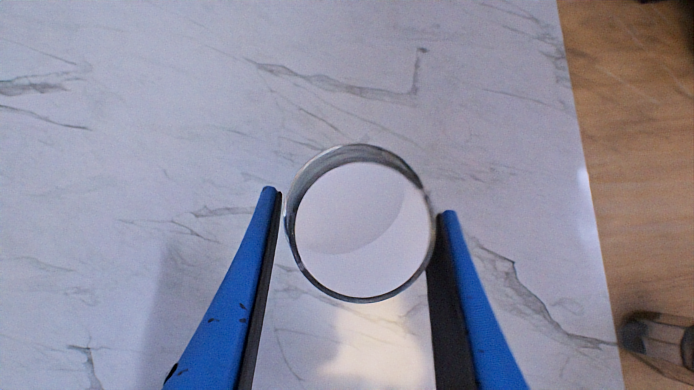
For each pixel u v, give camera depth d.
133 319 0.287
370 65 0.317
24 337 0.280
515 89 0.326
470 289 0.104
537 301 0.312
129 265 0.290
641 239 0.325
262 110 0.307
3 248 0.284
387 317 0.302
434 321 0.114
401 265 0.099
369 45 0.319
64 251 0.287
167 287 0.291
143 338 0.286
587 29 0.337
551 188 0.321
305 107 0.310
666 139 0.334
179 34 0.307
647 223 0.326
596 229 0.321
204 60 0.307
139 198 0.294
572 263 0.317
